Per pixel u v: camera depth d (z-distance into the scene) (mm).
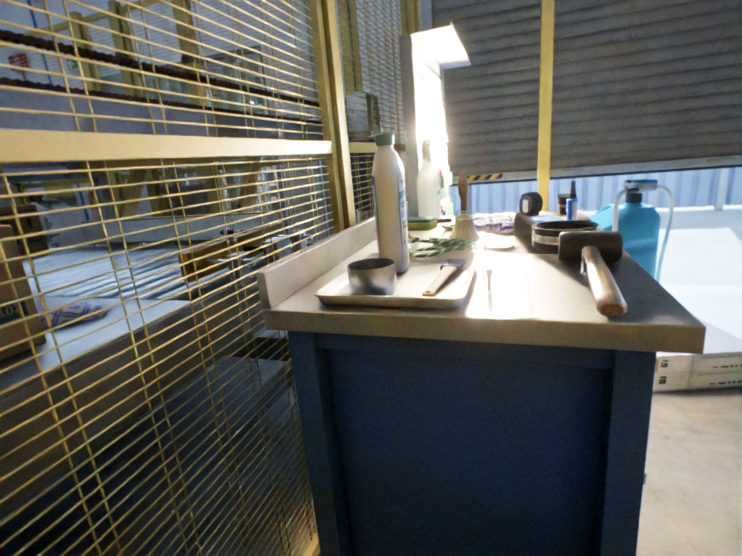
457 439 684
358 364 706
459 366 647
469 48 2780
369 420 732
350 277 636
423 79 1513
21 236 410
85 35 2569
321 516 771
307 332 665
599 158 2714
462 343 592
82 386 801
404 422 709
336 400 743
